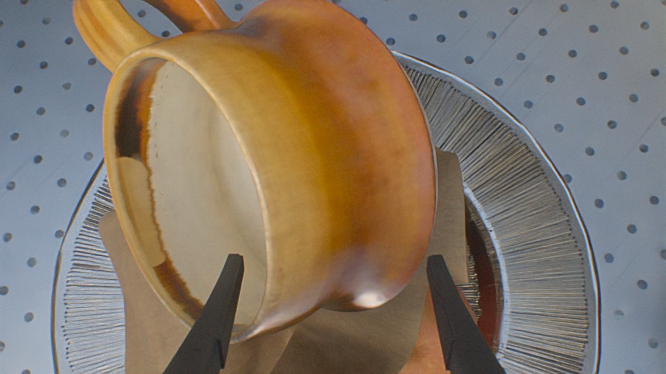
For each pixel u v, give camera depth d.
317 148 0.147
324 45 0.167
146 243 0.209
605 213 0.360
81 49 0.402
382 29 0.396
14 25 0.408
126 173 0.207
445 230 0.260
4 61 0.402
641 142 0.369
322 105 0.154
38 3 0.412
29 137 0.388
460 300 0.158
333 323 0.279
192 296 0.203
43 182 0.380
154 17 0.405
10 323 0.359
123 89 0.184
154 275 0.204
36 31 0.406
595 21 0.391
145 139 0.209
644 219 0.358
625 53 0.389
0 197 0.379
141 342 0.311
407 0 0.400
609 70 0.382
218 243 0.226
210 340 0.144
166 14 0.206
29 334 0.357
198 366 0.135
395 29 0.395
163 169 0.219
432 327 0.271
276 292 0.149
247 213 0.249
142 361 0.310
